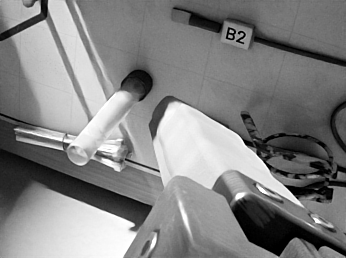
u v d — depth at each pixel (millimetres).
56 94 432
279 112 376
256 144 347
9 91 447
